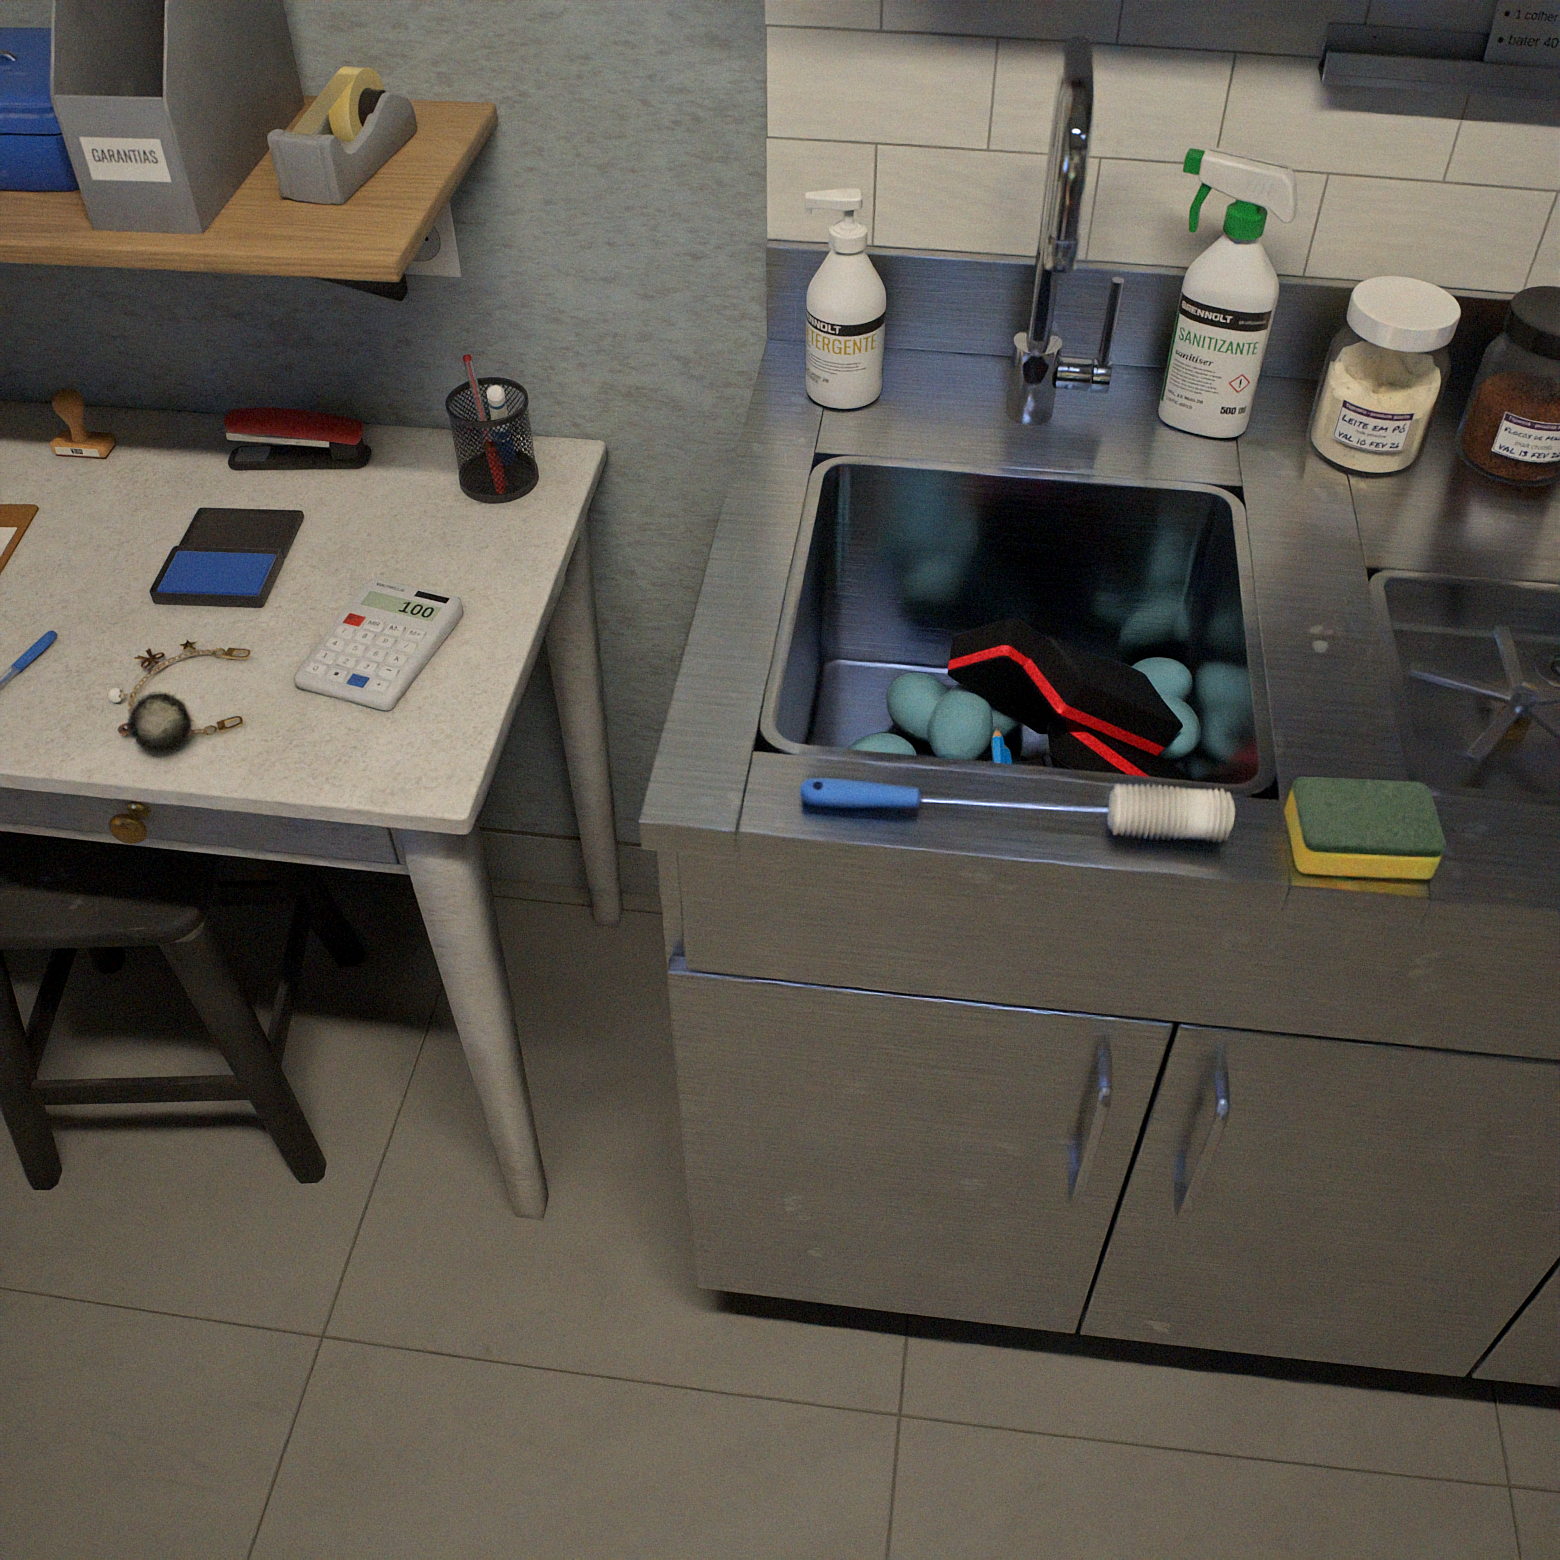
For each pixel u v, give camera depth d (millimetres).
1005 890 1131
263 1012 2072
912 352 1520
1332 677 1197
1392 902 1053
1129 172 1379
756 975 1247
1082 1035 1247
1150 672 1459
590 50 1367
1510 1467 1652
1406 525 1330
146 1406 1705
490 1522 1622
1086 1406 1706
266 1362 1741
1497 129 1305
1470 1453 1663
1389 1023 1184
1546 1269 1418
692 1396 1716
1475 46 1256
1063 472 1383
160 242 1233
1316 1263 1462
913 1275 1584
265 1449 1673
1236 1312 1553
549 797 2100
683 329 1559
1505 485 1371
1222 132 1342
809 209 1339
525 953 2140
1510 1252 1404
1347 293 1418
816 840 1086
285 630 1452
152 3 1298
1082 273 1441
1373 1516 1619
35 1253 1830
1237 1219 1422
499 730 1362
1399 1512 1622
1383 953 1126
